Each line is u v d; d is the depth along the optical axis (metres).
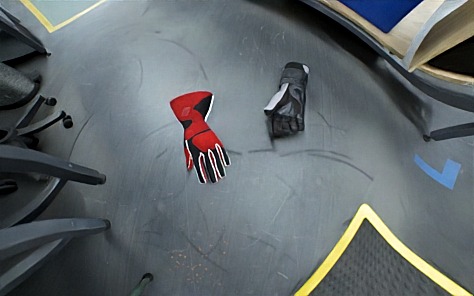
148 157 0.539
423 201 0.457
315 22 0.773
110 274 0.409
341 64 0.668
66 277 0.395
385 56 0.493
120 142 0.558
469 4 0.472
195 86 0.626
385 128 0.564
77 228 0.316
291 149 0.542
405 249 0.404
